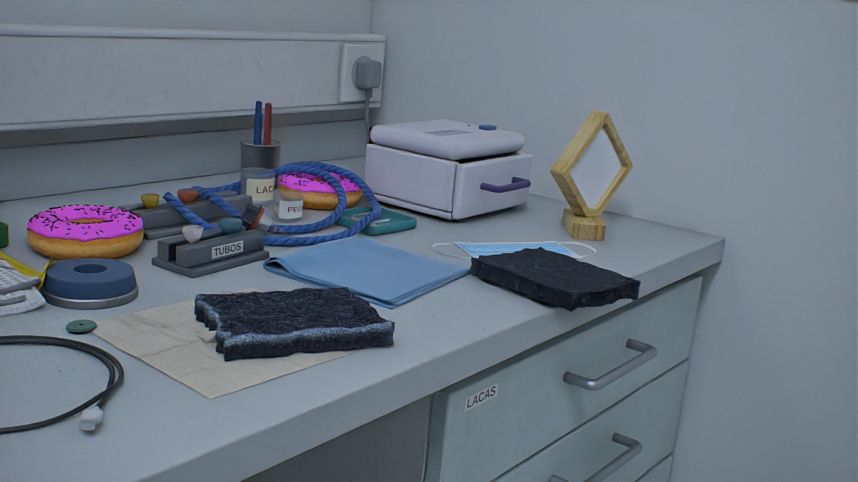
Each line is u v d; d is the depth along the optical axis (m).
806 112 1.101
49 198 1.082
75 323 0.705
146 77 1.118
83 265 0.785
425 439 0.794
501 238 1.081
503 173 1.171
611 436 1.070
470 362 0.755
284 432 0.593
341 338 0.703
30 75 1.003
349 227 1.061
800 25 1.090
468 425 0.807
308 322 0.711
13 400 0.585
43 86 1.017
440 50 1.409
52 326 0.708
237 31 1.225
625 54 1.229
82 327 0.699
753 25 1.123
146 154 1.186
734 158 1.162
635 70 1.224
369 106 1.448
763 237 1.155
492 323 0.798
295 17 1.352
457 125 1.235
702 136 1.182
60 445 0.536
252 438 0.571
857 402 1.117
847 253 1.098
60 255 0.852
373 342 0.717
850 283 1.101
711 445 1.240
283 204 1.059
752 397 1.195
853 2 1.052
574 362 0.947
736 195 1.167
